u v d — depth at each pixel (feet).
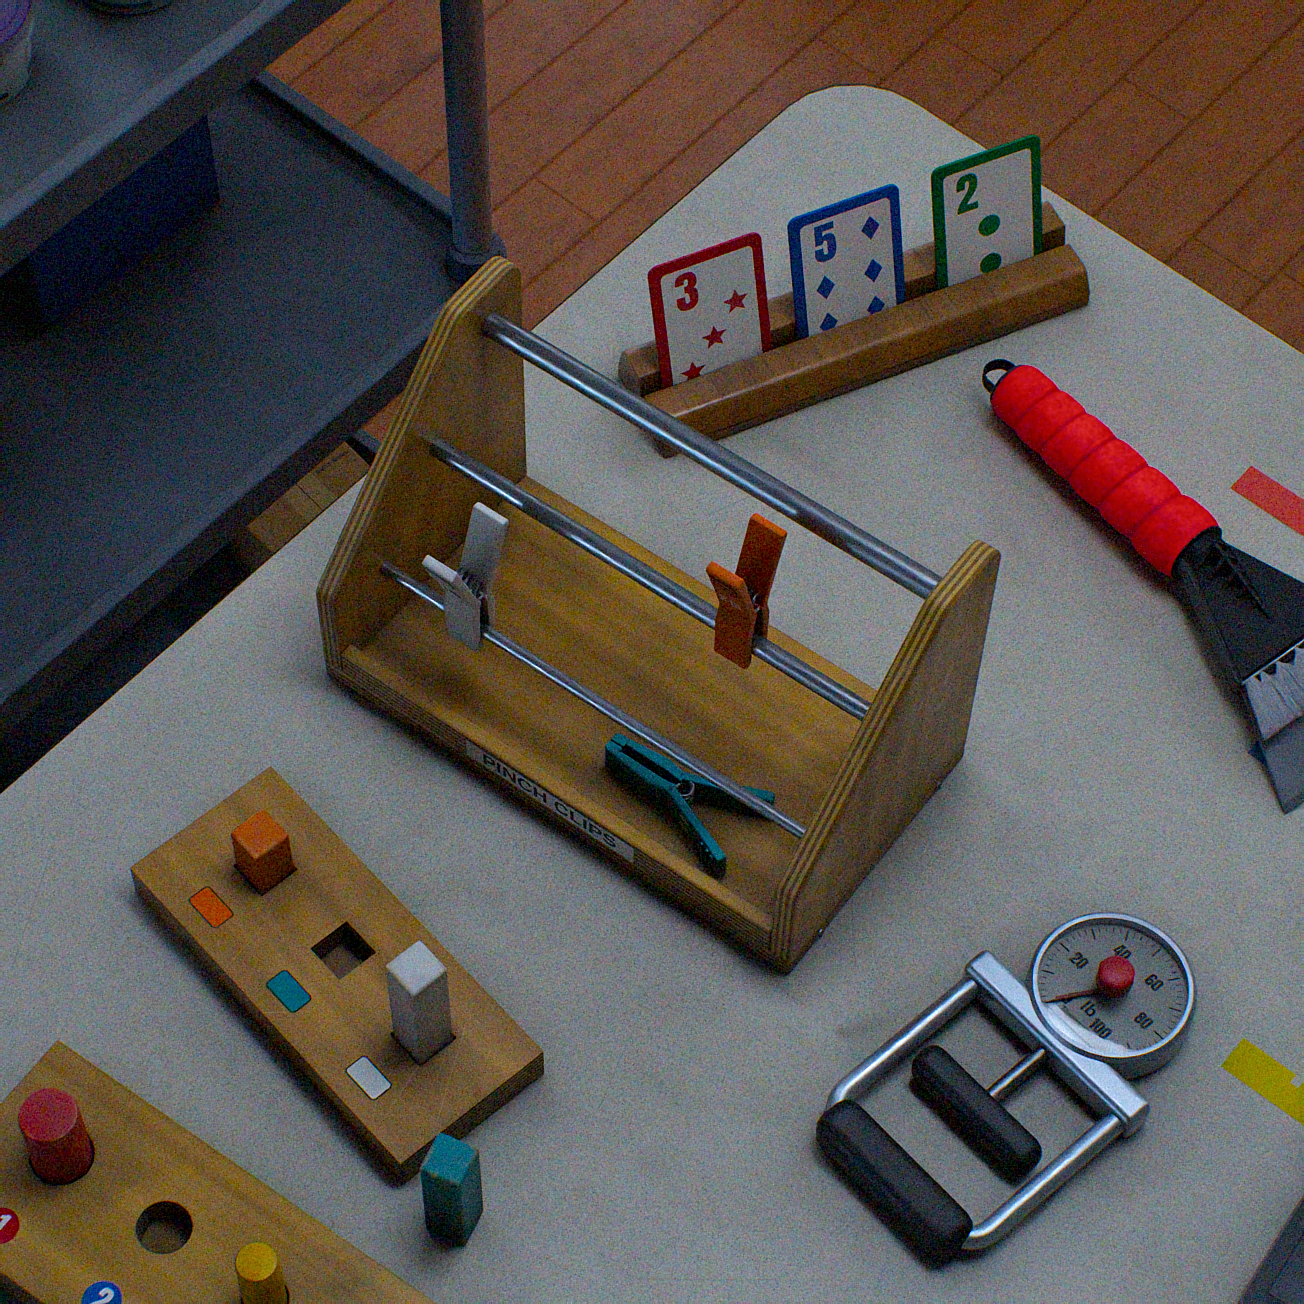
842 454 5.534
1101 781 5.198
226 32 5.495
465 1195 4.633
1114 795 5.184
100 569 6.378
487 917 5.056
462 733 5.120
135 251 6.754
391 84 9.236
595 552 4.970
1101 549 5.436
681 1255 4.763
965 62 9.305
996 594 5.386
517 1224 4.786
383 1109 4.796
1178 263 8.921
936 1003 4.925
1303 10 9.428
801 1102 4.895
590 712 5.209
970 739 5.237
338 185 6.905
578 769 5.153
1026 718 5.259
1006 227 5.615
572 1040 4.945
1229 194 9.055
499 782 5.164
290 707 5.254
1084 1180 4.833
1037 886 5.095
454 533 5.327
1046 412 5.447
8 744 7.478
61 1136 4.612
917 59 9.309
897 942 5.040
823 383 5.561
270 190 6.896
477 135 6.396
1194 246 8.954
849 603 5.373
